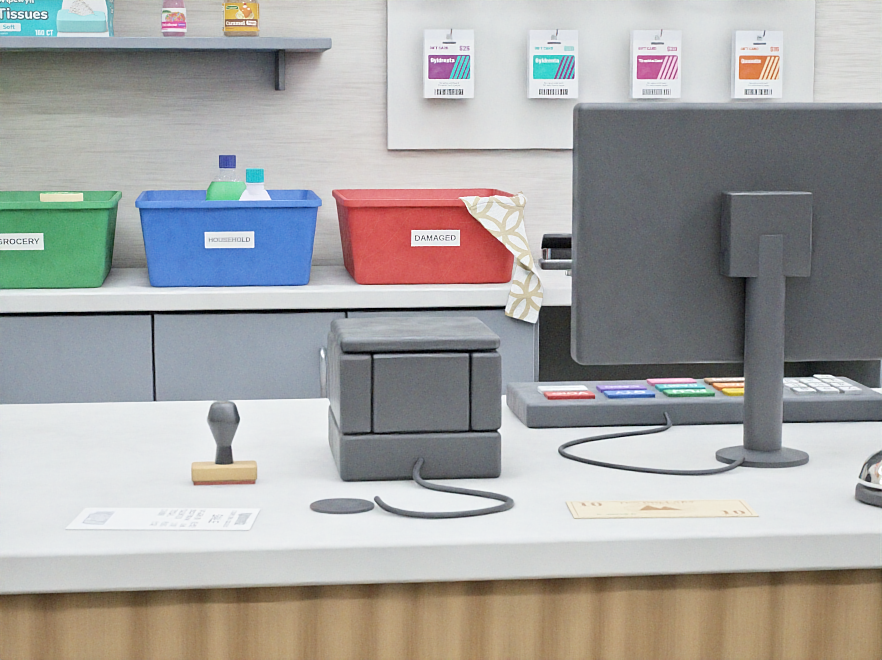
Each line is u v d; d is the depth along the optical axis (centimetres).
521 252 351.6
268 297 346.4
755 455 183.3
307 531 155.6
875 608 160.8
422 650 156.7
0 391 343.8
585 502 166.1
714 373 407.9
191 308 345.1
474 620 156.9
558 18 395.0
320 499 167.9
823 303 187.1
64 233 346.8
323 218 396.3
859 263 187.0
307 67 392.1
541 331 402.3
